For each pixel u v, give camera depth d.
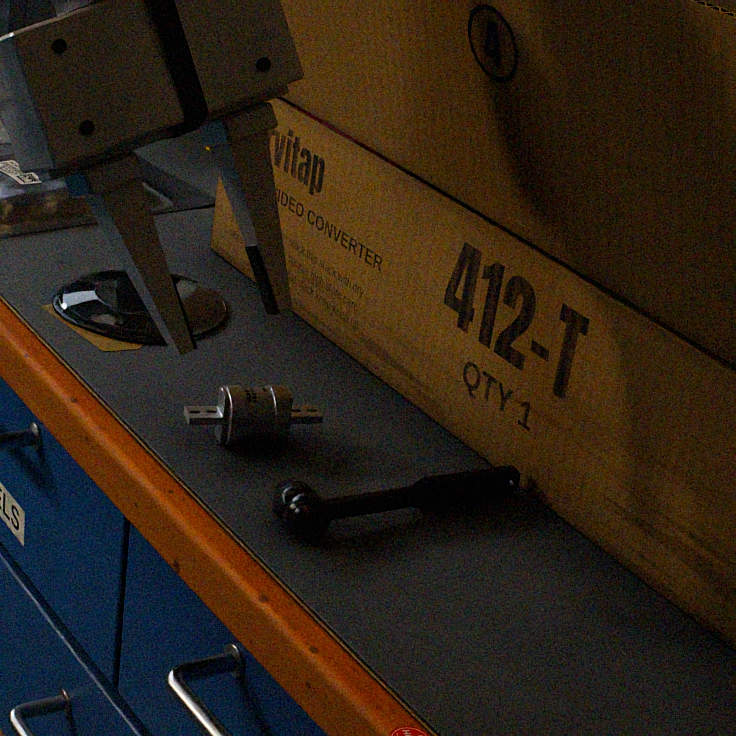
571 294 0.743
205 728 0.708
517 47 0.706
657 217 0.669
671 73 0.624
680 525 0.703
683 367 0.689
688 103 0.623
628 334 0.715
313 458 0.792
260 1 0.679
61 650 0.944
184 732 0.821
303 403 0.843
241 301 0.950
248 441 0.787
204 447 0.786
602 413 0.736
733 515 0.676
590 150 0.690
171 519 0.729
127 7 0.651
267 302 0.719
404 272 0.847
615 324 0.721
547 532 0.759
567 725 0.625
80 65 0.643
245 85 0.679
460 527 0.752
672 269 0.675
